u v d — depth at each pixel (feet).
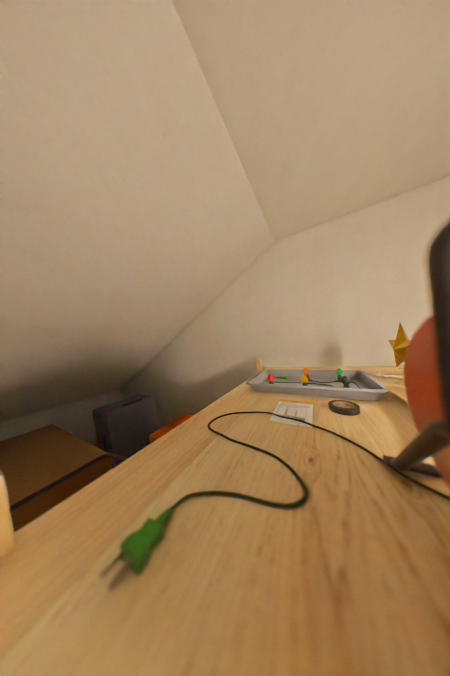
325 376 2.152
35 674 0.296
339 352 2.886
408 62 1.190
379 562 0.403
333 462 0.730
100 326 2.874
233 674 0.282
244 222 2.474
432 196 2.215
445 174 2.099
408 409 1.150
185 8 0.936
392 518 0.495
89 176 1.317
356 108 1.412
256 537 0.475
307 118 1.451
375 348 2.644
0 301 1.771
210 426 1.140
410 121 1.531
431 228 2.244
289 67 1.169
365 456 0.749
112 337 3.323
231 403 1.540
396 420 1.024
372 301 2.610
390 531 0.463
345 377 1.522
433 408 0.458
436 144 1.743
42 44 0.849
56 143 1.116
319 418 1.127
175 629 0.331
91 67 0.959
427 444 0.402
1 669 0.304
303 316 3.115
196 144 1.466
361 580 0.376
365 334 2.689
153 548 0.469
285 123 1.472
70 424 5.139
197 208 1.953
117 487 0.691
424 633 0.305
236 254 3.011
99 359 3.807
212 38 1.034
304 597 0.359
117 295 2.476
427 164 1.950
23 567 0.450
